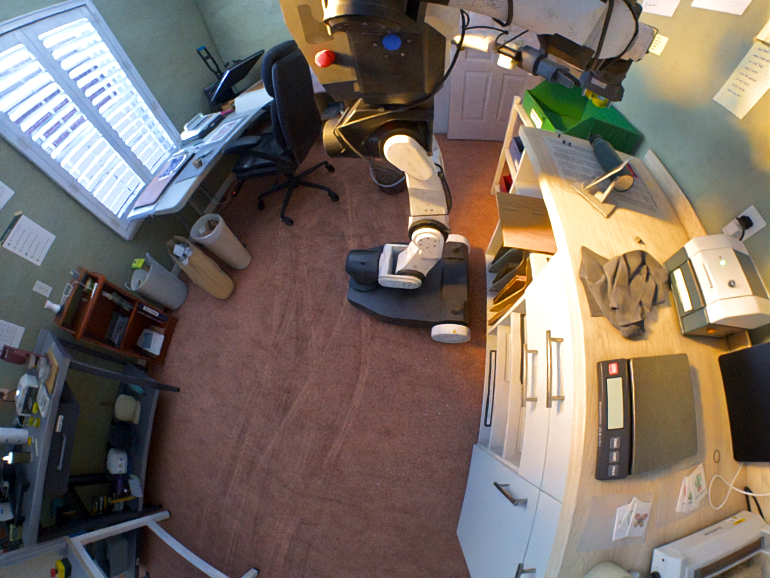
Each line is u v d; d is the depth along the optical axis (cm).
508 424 67.7
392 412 113.2
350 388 121.2
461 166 188.0
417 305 119.8
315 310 144.0
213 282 136.2
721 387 20.2
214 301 157.2
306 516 89.6
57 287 69.0
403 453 103.0
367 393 119.1
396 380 120.5
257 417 117.5
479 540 50.7
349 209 178.2
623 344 31.8
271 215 188.4
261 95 143.0
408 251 106.8
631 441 22.1
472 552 50.8
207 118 143.4
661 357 25.5
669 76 30.9
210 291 139.3
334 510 91.1
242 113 150.3
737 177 19.7
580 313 36.3
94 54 52.0
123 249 119.0
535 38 105.1
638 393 24.3
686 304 27.5
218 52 145.5
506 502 46.3
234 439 111.7
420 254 89.8
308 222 177.8
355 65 32.2
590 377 30.9
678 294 30.4
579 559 16.2
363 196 182.9
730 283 17.9
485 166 185.7
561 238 44.9
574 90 79.6
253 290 156.6
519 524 35.6
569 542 18.5
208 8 100.9
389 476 98.1
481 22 104.5
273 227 181.3
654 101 41.7
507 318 92.1
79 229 81.1
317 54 29.7
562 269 44.2
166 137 137.2
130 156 104.9
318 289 150.3
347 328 136.6
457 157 194.3
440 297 119.0
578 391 32.0
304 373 127.3
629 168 52.7
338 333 135.8
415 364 123.0
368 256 113.6
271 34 137.8
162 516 77.1
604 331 33.8
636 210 44.7
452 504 87.1
